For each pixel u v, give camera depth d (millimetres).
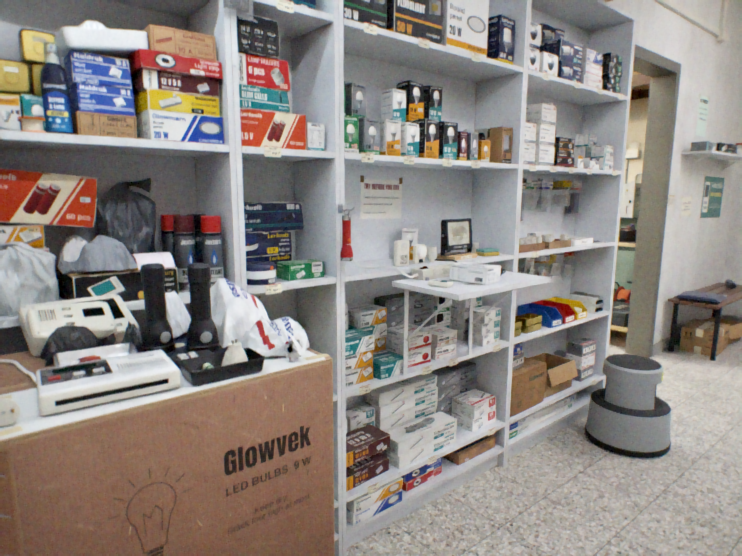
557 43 2253
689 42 3625
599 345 2877
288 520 950
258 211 1516
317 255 1634
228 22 1248
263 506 909
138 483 759
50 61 1067
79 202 1182
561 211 2799
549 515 1978
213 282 1330
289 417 920
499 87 2123
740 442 2566
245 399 857
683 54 3586
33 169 1229
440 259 1952
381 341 1906
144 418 752
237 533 882
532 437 2517
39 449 669
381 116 1804
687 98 3734
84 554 723
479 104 2210
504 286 1632
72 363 893
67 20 1233
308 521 981
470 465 2157
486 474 2265
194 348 972
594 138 2717
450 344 2018
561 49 2248
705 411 2931
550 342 2911
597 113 2746
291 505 950
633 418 2394
